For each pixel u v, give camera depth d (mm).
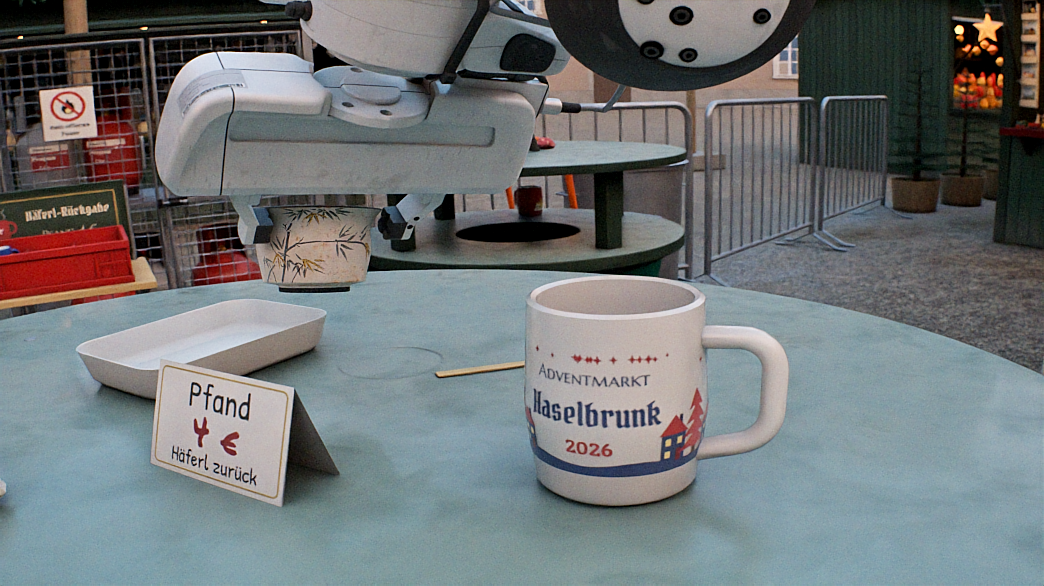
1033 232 5208
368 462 398
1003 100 5199
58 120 2686
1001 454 373
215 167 405
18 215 2076
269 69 399
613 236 1995
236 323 616
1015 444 382
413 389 496
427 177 473
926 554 295
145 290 1994
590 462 339
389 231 510
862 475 364
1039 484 340
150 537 323
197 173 402
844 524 323
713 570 296
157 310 693
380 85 434
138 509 347
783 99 4729
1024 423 406
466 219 2510
